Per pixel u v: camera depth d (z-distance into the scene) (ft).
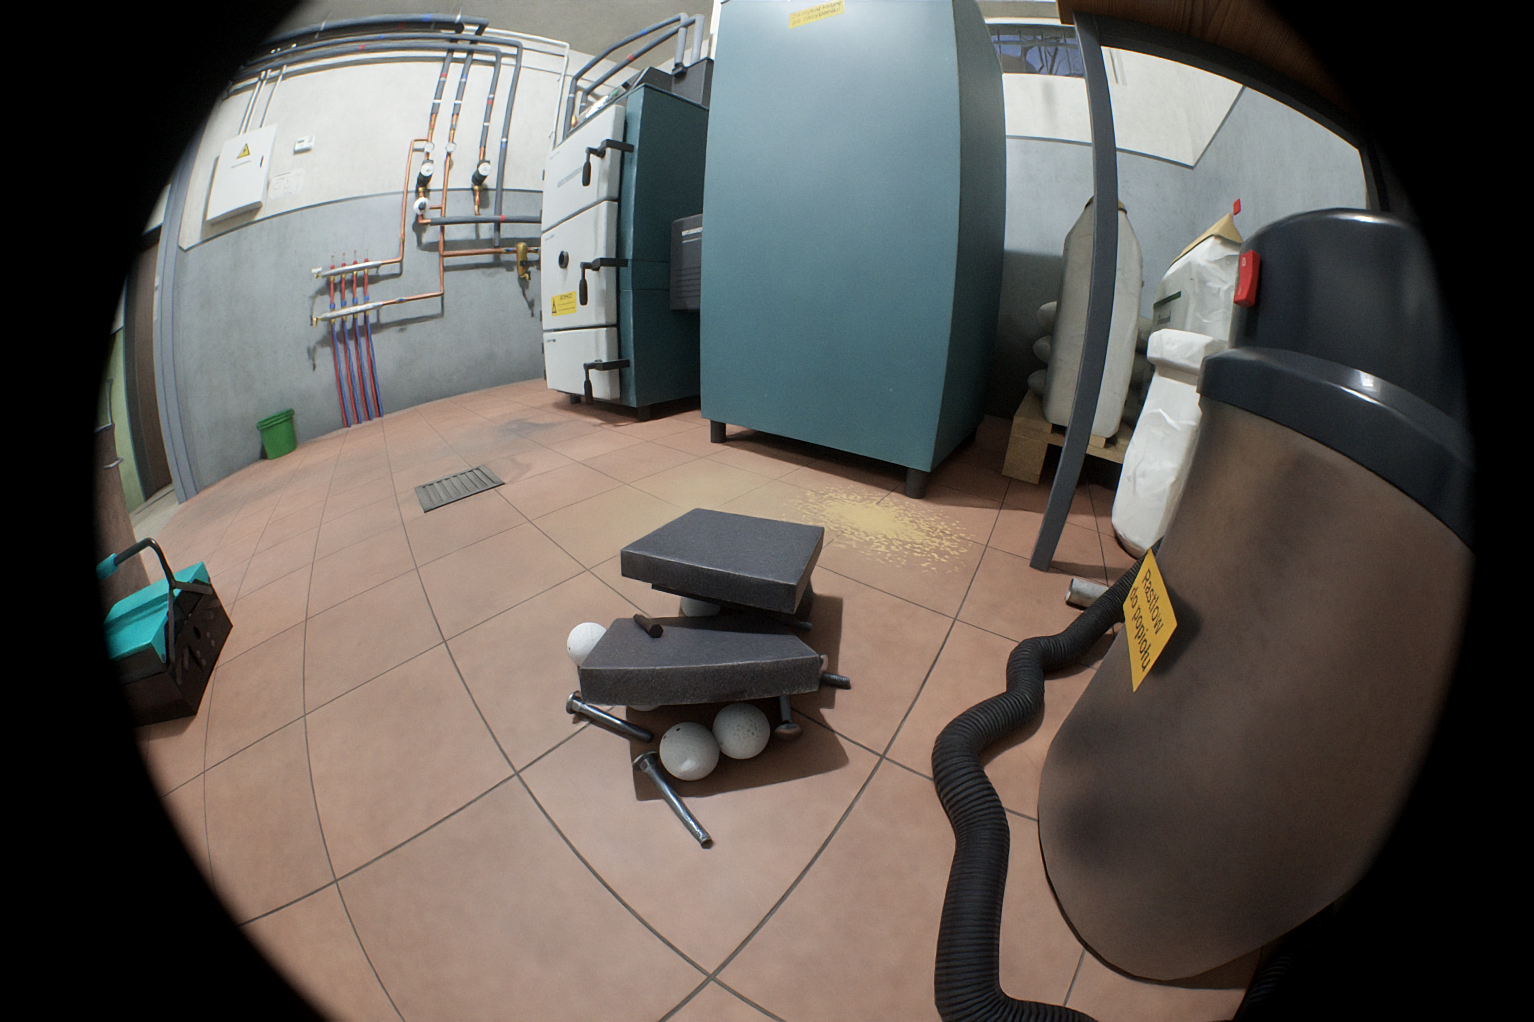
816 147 1.870
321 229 2.595
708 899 0.541
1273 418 0.245
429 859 0.431
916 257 1.839
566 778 0.746
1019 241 4.025
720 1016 0.309
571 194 3.032
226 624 0.572
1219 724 0.278
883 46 1.359
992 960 0.331
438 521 1.795
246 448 2.505
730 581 0.980
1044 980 0.294
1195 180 2.205
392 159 3.064
